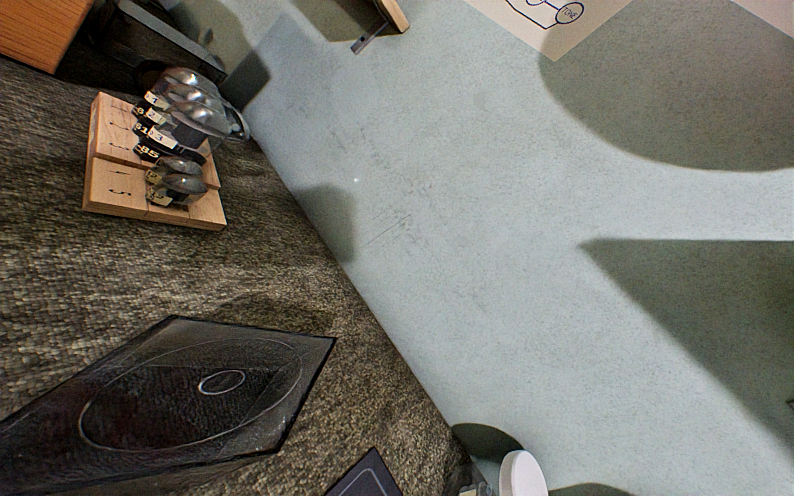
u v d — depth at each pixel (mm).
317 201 306
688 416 180
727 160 178
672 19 191
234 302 170
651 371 189
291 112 326
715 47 182
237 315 165
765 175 171
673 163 188
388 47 278
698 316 180
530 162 223
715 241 179
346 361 203
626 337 195
